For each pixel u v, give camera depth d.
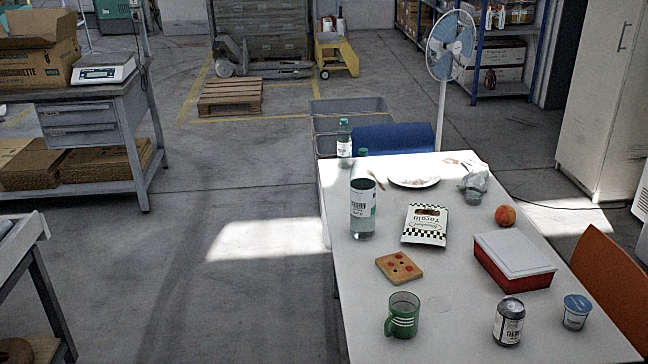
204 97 4.874
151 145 3.572
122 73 2.892
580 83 3.203
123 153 3.300
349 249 1.602
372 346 1.242
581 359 1.186
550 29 4.426
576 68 3.237
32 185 3.156
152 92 3.525
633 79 2.800
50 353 1.908
